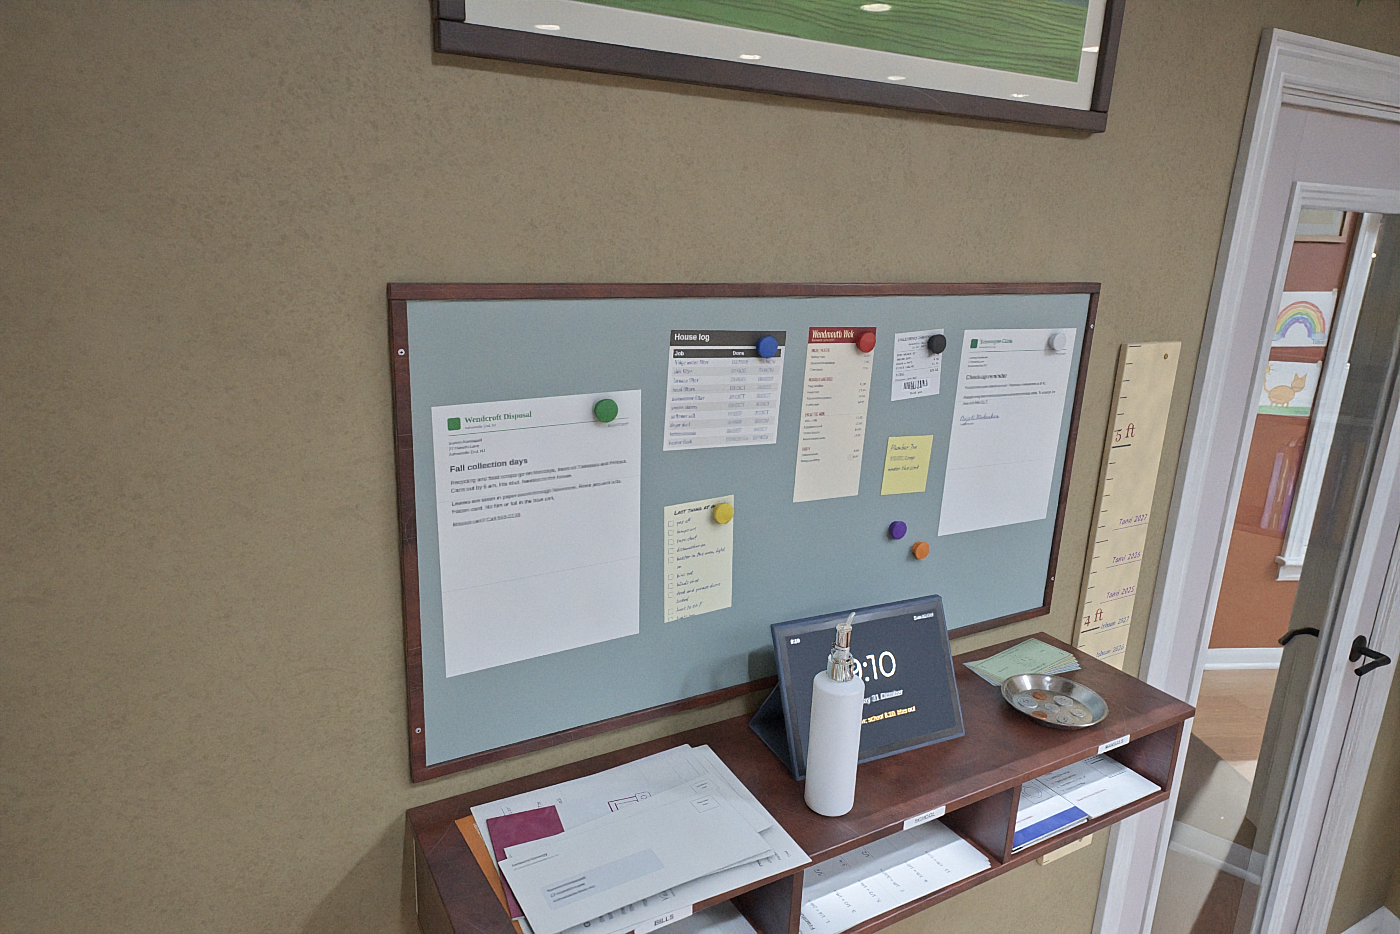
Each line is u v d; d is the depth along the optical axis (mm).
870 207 1030
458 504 862
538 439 887
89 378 698
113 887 801
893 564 1183
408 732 905
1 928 765
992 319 1161
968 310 1136
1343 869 2264
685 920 960
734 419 998
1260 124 1331
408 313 796
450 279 815
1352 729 2083
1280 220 1461
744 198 945
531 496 898
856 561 1147
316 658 840
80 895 789
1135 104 1206
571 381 890
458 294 809
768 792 974
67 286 677
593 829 895
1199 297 1384
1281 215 1458
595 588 962
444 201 796
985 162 1100
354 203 760
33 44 634
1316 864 2180
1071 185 1184
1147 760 1238
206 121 695
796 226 986
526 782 974
